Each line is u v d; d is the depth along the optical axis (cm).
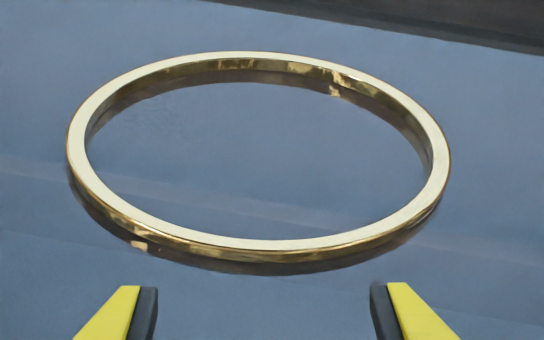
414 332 13.6
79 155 24.4
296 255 22.9
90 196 23.6
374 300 15.1
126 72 26.7
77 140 24.8
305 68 27.6
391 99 26.8
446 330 13.7
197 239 22.8
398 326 14.2
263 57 27.6
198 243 22.7
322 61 27.6
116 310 14.6
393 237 23.7
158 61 27.1
